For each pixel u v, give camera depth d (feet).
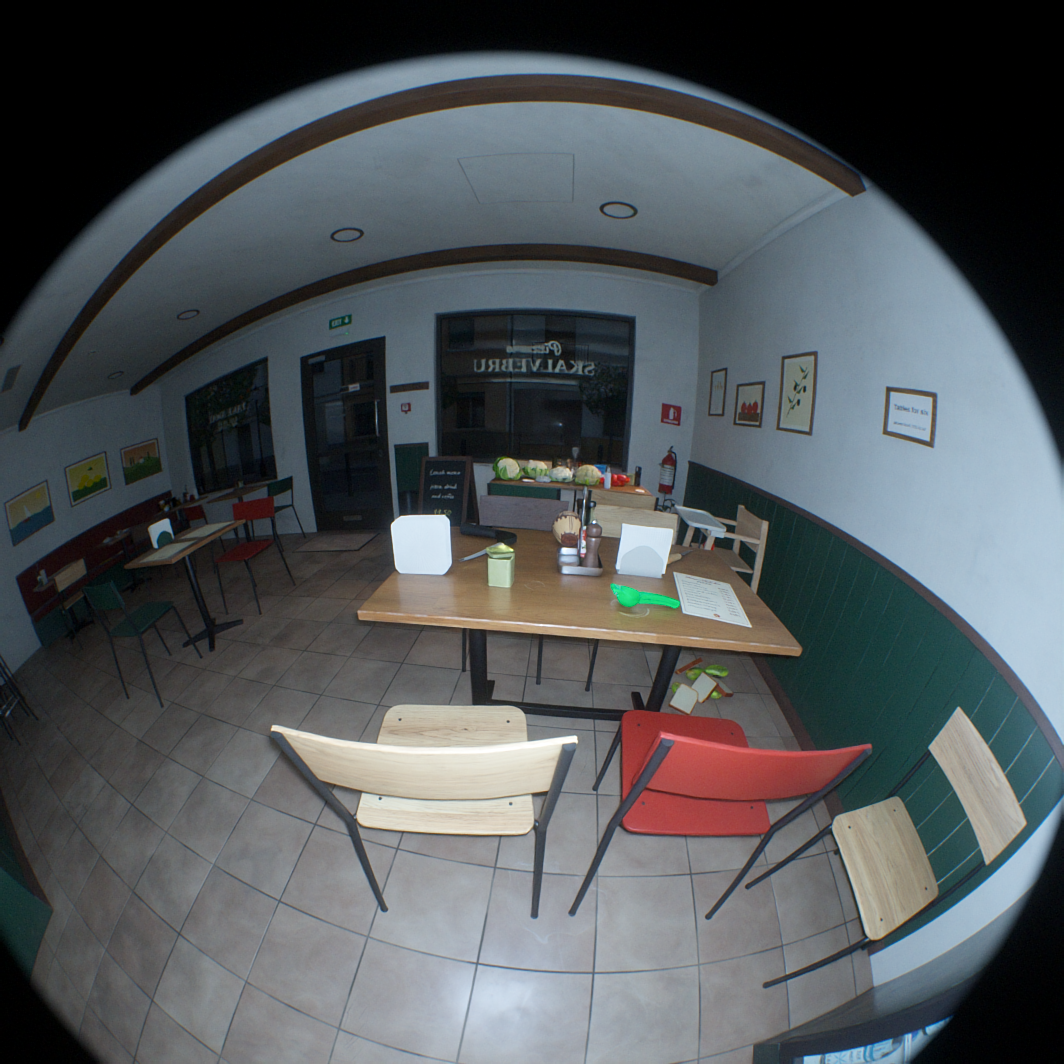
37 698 4.087
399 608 2.950
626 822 2.347
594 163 2.088
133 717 4.533
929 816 1.557
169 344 6.209
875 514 2.909
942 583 1.832
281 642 6.842
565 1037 1.803
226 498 10.471
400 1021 1.892
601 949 2.563
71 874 1.639
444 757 1.565
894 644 2.657
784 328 3.767
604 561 3.900
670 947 2.467
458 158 2.110
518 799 2.550
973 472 1.042
